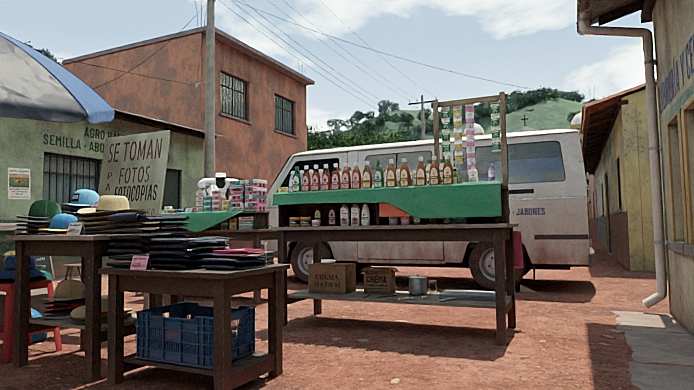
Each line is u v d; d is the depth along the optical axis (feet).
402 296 12.249
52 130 26.287
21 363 9.118
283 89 48.576
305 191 12.392
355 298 12.034
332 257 21.641
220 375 7.109
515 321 12.049
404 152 20.437
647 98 13.799
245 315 8.311
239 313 8.102
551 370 8.491
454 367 8.782
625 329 11.609
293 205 13.363
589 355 9.409
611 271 25.370
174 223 8.926
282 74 48.534
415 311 14.568
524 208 18.078
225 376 7.124
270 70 46.591
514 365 8.826
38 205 9.431
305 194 12.350
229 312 7.270
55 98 9.755
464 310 14.606
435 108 12.004
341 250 21.148
